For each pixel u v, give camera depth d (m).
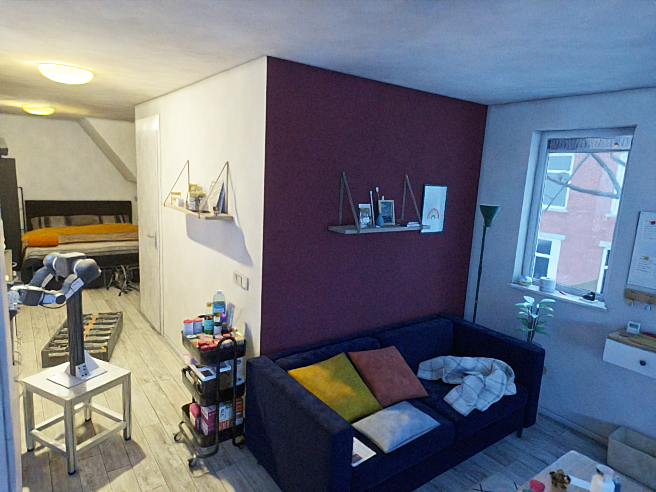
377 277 3.162
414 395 2.618
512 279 3.505
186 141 3.514
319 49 2.182
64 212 7.305
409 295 3.413
